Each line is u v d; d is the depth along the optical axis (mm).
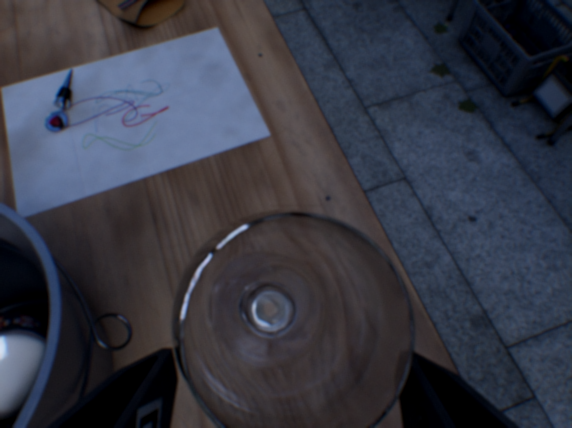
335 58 2010
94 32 855
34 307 589
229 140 723
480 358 1365
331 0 2201
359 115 1841
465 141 1768
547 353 1370
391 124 1816
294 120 743
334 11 2160
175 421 523
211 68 803
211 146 718
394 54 2011
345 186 678
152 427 105
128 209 664
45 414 382
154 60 815
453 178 1684
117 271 616
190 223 651
